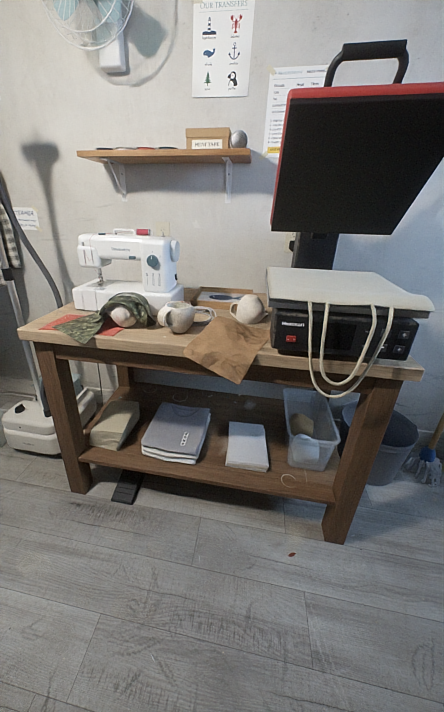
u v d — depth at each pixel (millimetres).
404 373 744
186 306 932
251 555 1049
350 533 1128
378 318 700
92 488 1286
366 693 754
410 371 739
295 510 1210
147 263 970
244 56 1036
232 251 1322
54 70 1160
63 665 790
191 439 1190
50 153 1292
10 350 1816
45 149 1289
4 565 1006
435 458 1361
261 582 974
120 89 1146
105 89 1155
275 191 858
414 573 1007
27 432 1364
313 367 784
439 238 1154
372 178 751
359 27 954
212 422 1378
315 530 1136
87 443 1241
